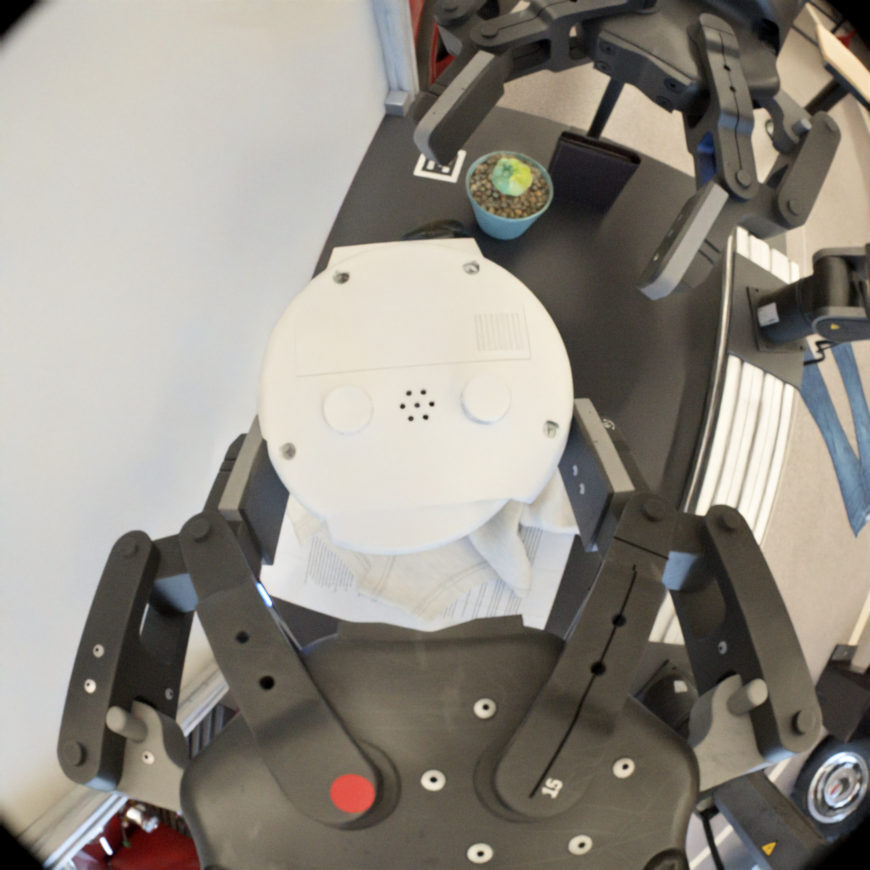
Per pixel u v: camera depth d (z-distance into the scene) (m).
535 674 0.057
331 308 0.106
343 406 0.100
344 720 0.052
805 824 0.105
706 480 0.404
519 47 0.100
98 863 0.446
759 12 0.051
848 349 1.227
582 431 0.102
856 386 1.222
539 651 0.060
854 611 1.205
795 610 1.233
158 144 0.168
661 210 0.449
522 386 0.106
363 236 0.465
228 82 0.191
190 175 0.209
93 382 0.193
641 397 0.449
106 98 0.113
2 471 0.130
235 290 0.322
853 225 1.226
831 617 1.217
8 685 0.119
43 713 0.145
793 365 0.393
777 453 0.399
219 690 0.415
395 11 0.292
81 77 0.090
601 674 0.053
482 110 0.107
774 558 1.247
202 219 0.243
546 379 0.107
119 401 0.221
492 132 0.460
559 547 0.451
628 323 0.450
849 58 0.522
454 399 0.105
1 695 0.110
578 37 0.091
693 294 0.447
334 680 0.057
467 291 0.108
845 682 1.001
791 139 0.076
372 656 0.061
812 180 0.072
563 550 0.450
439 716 0.053
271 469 0.104
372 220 0.465
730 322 0.399
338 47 0.283
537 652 0.060
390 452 0.103
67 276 0.147
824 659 1.211
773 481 0.399
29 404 0.144
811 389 1.240
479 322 0.107
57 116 0.091
